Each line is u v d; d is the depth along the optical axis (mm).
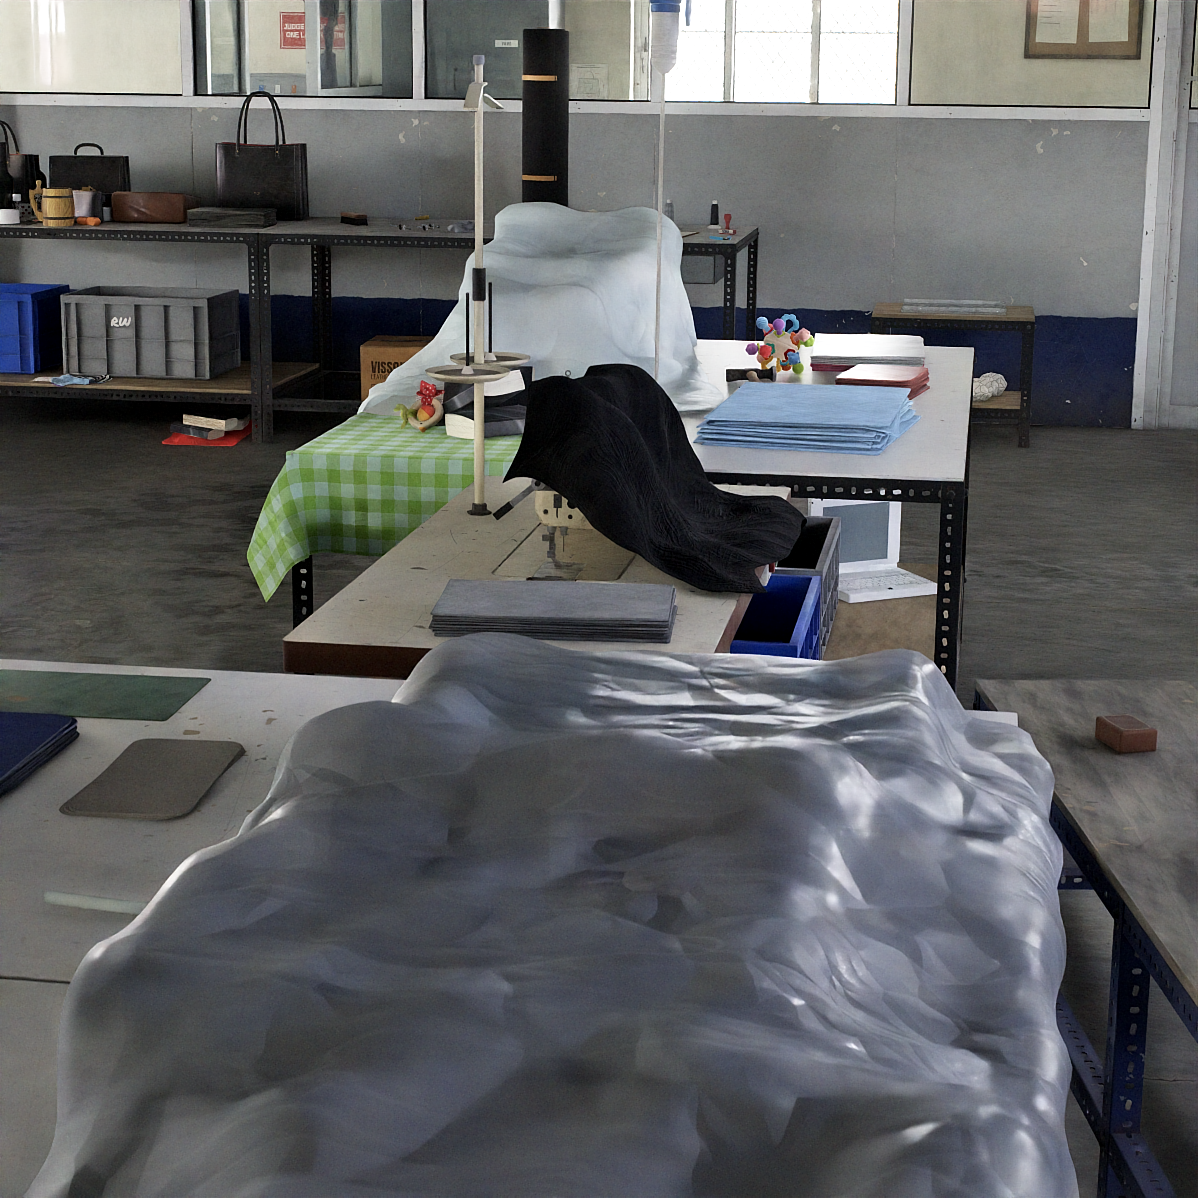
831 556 5251
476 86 3598
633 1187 1380
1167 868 3063
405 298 9968
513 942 1713
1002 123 9417
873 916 1890
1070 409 9620
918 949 1861
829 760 2009
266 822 2012
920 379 5154
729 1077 1480
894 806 2042
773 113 9548
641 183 9702
